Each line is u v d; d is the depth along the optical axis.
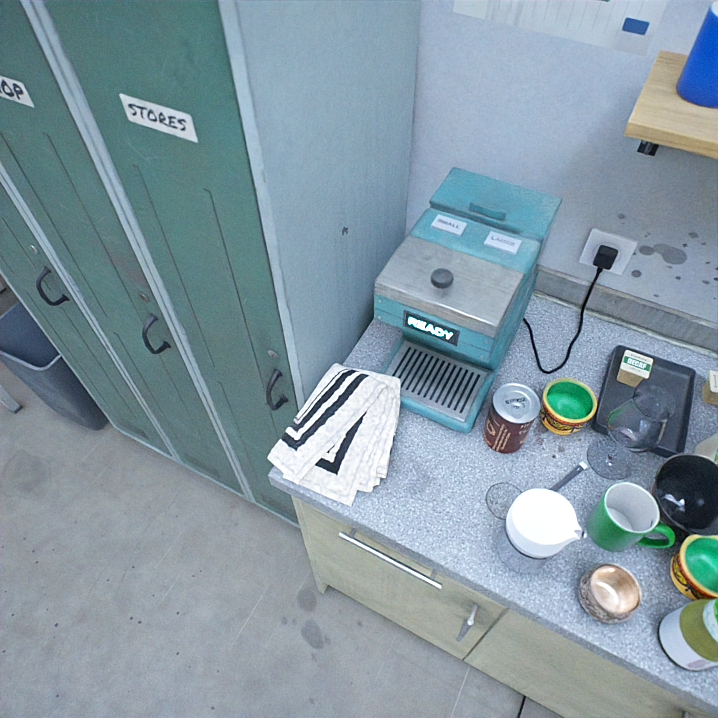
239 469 1.625
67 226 1.013
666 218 0.961
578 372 1.076
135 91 0.666
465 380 1.020
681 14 0.747
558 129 0.939
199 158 0.699
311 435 0.966
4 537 1.821
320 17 0.645
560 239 1.094
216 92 0.605
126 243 0.953
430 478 0.949
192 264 0.898
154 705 1.534
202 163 0.703
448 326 0.808
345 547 1.202
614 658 0.797
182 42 0.578
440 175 1.120
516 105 0.943
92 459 1.986
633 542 0.826
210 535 1.816
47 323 1.484
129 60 0.633
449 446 0.984
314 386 1.090
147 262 0.966
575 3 0.796
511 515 0.771
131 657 1.606
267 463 1.459
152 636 1.638
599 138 0.917
